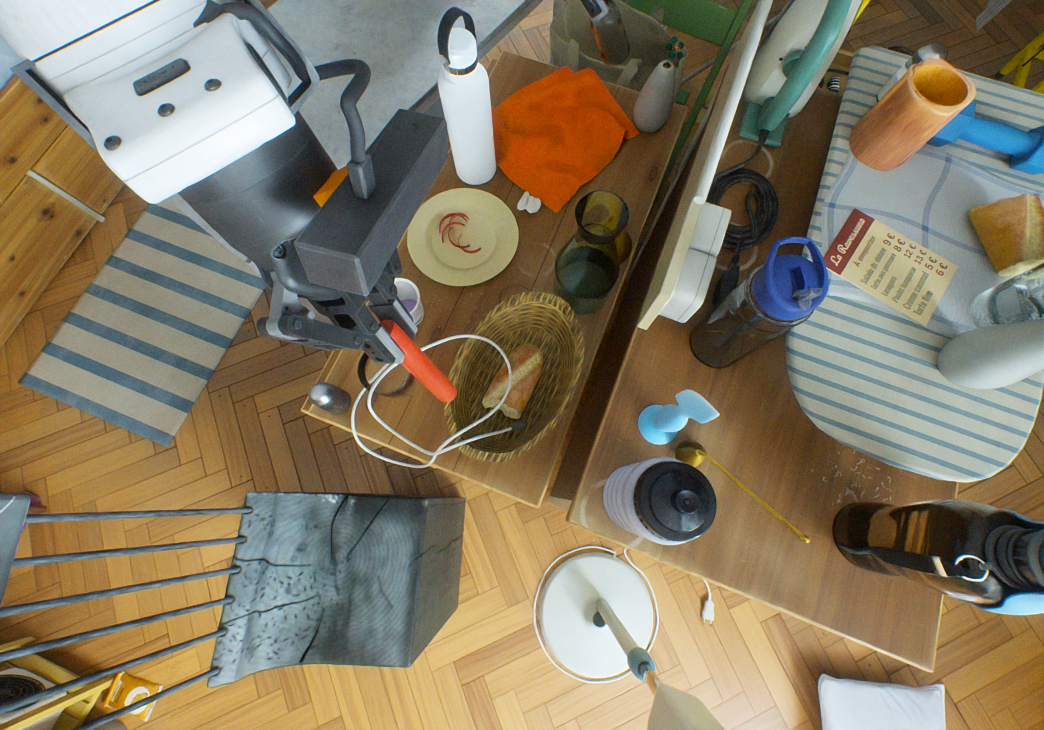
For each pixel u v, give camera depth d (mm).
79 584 1312
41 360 1490
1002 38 1910
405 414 711
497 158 837
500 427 701
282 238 242
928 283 559
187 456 1413
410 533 937
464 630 1287
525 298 686
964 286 561
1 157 1303
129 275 1576
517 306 696
